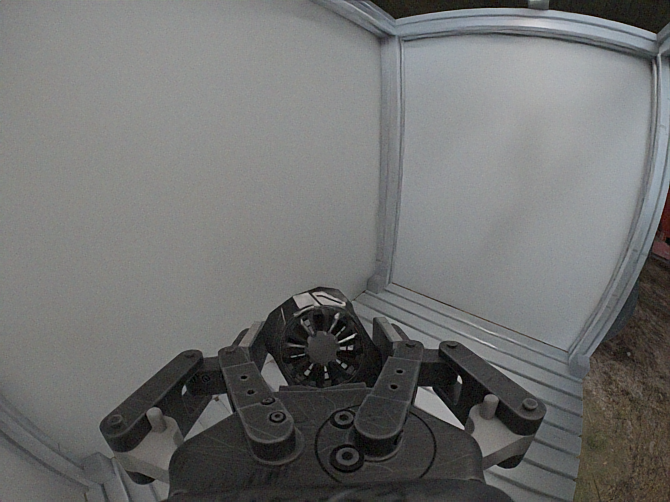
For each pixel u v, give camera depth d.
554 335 0.385
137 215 0.209
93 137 0.149
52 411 0.140
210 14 0.177
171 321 0.270
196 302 0.293
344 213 0.482
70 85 0.111
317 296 0.130
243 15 0.204
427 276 0.593
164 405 0.061
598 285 0.293
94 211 0.172
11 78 0.058
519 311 0.440
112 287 0.203
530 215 0.372
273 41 0.250
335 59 0.336
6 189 0.091
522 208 0.380
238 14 0.200
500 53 0.287
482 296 0.500
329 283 0.514
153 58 0.161
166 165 0.218
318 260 0.463
